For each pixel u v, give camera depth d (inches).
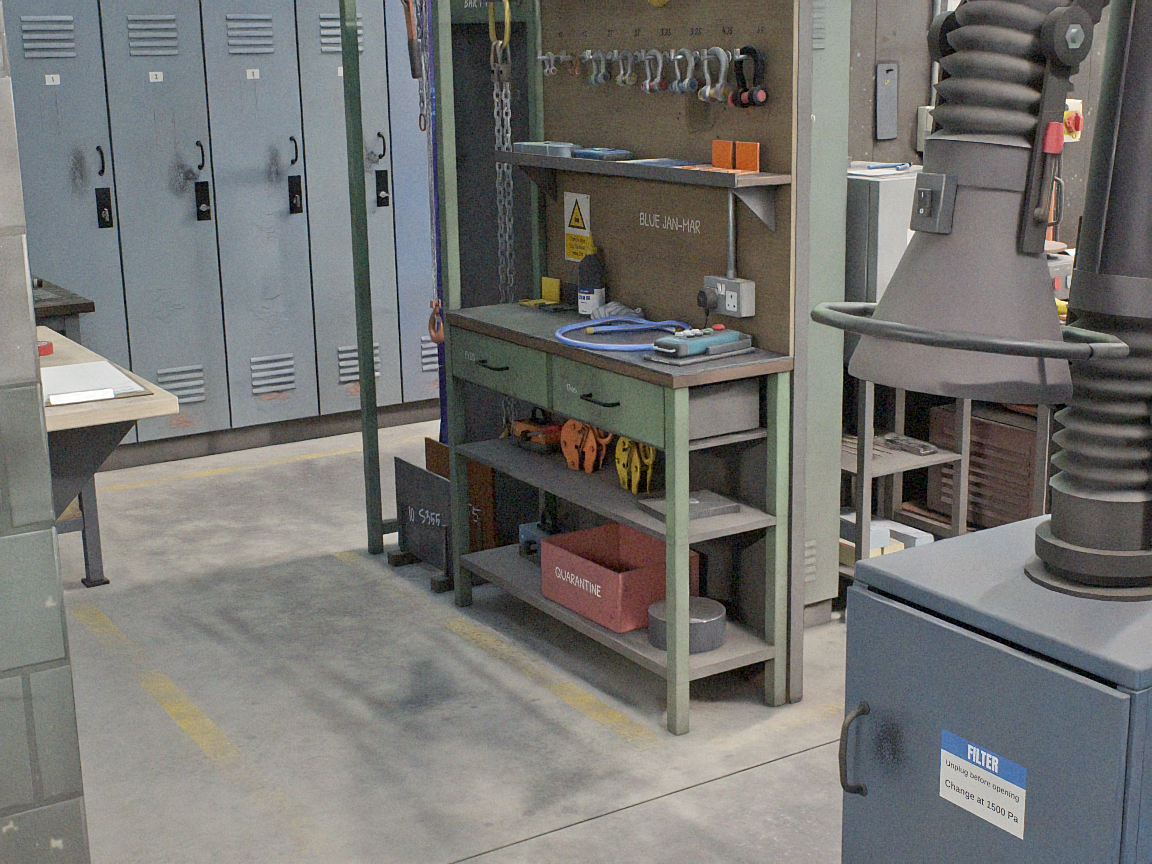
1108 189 81.19
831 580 174.01
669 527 144.48
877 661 88.91
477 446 178.18
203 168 242.81
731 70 147.63
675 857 126.64
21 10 224.46
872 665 89.33
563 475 165.64
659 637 152.56
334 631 176.77
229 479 239.61
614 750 145.88
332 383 261.28
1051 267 175.70
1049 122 73.03
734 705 155.21
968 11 75.04
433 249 186.85
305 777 141.68
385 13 253.82
